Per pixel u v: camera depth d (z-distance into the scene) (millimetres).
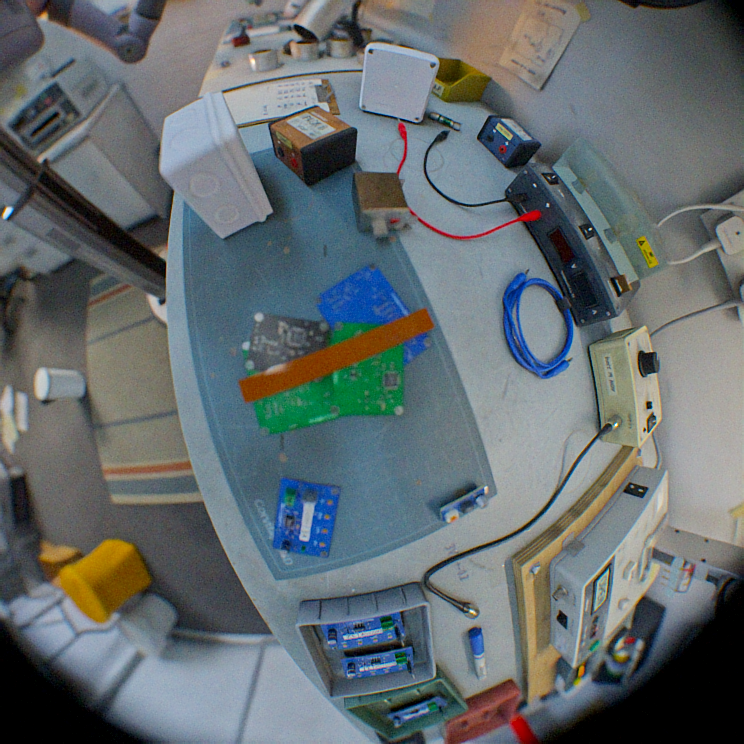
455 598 99
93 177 681
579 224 168
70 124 450
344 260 193
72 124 457
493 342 180
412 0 335
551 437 153
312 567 111
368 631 78
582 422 156
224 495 128
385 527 127
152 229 1182
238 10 601
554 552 96
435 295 191
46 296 962
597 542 77
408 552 120
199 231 196
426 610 82
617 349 142
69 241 327
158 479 742
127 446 770
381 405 153
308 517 125
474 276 199
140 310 1011
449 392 163
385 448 148
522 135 229
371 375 160
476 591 100
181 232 197
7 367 711
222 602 525
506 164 257
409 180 233
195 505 730
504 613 84
